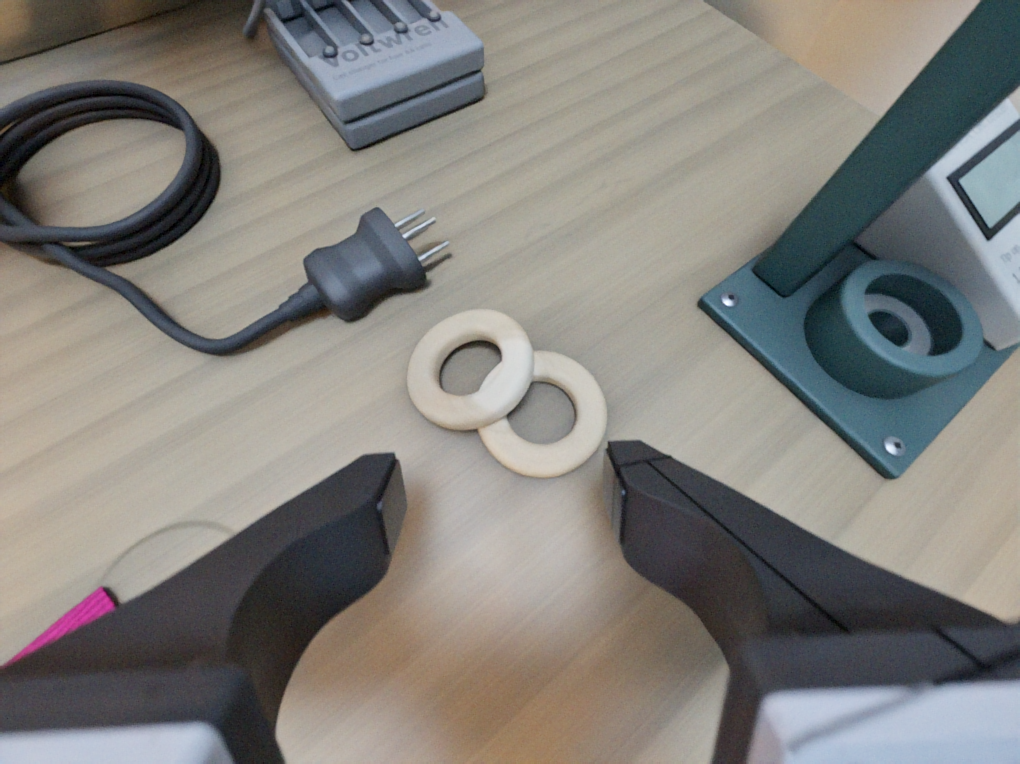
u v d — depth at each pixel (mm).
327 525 86
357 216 211
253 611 72
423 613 145
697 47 276
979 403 184
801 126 249
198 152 202
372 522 95
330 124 235
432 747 131
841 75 874
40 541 149
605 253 208
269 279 195
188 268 195
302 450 165
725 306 191
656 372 184
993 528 164
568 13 285
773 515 82
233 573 74
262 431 167
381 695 136
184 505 156
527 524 158
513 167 228
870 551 159
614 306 196
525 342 161
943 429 179
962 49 112
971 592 154
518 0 288
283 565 80
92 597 141
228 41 260
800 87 263
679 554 89
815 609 62
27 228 172
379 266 179
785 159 238
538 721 135
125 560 148
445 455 166
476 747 132
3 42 238
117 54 251
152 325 184
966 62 112
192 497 157
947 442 176
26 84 238
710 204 223
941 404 176
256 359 179
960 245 176
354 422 170
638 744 133
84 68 245
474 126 239
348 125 215
